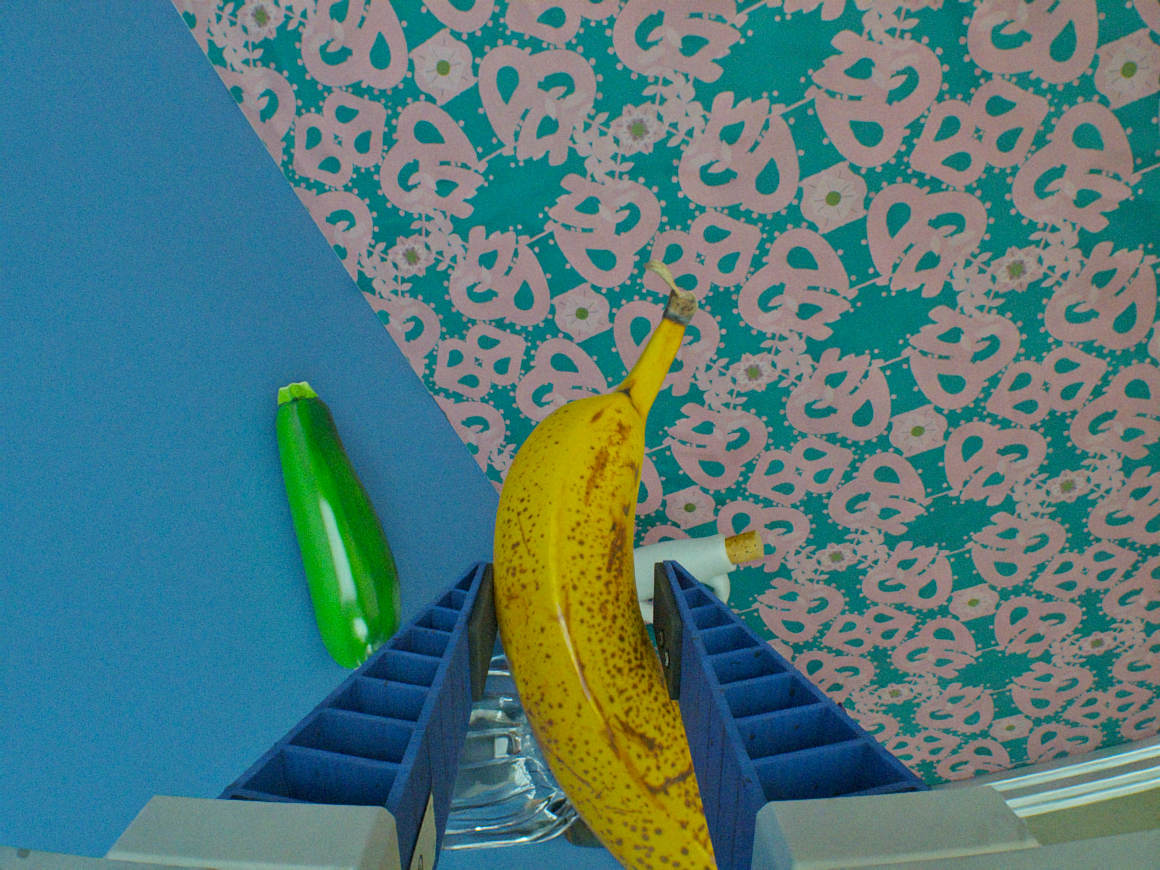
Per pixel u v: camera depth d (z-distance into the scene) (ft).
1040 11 1.269
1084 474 1.768
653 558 1.758
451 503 1.901
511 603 0.483
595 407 0.544
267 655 1.224
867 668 2.262
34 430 0.983
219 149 1.542
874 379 1.742
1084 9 1.250
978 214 1.495
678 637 0.434
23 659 0.864
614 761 0.436
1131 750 2.223
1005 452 1.779
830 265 1.616
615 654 0.465
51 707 0.874
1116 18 1.244
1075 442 1.727
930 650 2.176
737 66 1.434
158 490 1.143
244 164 1.604
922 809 0.228
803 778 0.285
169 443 1.193
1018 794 2.323
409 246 1.775
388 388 1.826
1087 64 1.299
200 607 1.139
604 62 1.475
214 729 1.080
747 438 1.894
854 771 0.291
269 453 1.394
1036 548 1.912
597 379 1.880
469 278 1.793
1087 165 1.397
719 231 1.622
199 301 1.356
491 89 1.543
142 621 1.039
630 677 0.463
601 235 1.676
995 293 1.577
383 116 1.613
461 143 1.617
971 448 1.791
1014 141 1.404
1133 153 1.364
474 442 2.058
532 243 1.716
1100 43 1.274
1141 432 1.678
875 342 1.692
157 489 1.142
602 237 1.678
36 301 1.046
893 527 1.960
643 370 0.594
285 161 1.710
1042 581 1.967
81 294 1.124
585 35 1.452
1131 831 5.563
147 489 1.125
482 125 1.588
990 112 1.385
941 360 1.684
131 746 0.952
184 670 1.072
